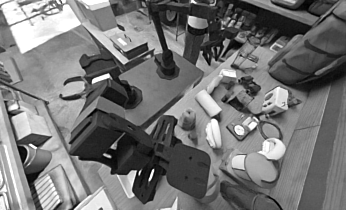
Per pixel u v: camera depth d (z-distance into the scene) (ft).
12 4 8.790
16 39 6.609
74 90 5.027
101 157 0.434
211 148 1.629
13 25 7.323
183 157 0.400
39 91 4.903
